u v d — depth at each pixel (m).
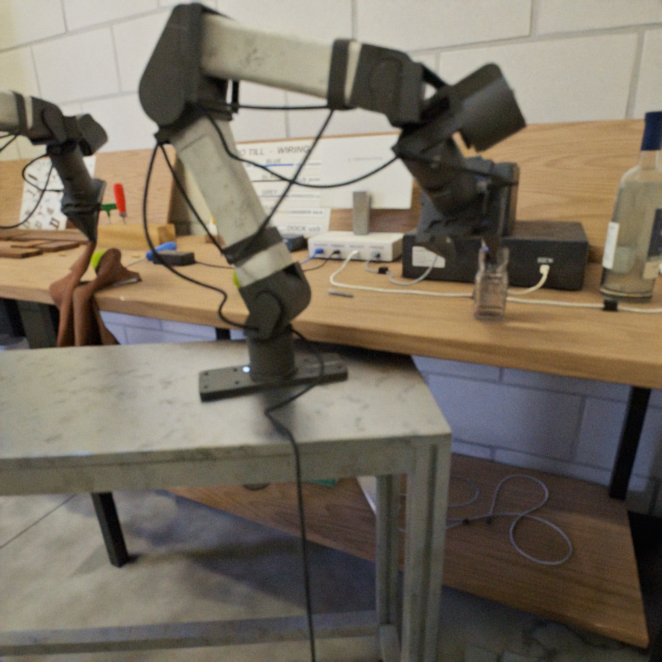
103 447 0.484
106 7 1.502
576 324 0.644
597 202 1.014
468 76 0.423
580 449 1.319
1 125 0.720
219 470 0.493
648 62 0.970
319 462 0.497
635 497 1.296
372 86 0.430
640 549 1.302
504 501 1.239
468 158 0.545
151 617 1.161
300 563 1.312
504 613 1.138
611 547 1.073
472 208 0.516
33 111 0.744
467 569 1.036
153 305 0.838
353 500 1.268
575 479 1.355
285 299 0.546
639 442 1.241
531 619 1.118
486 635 1.086
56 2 1.581
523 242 0.805
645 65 0.974
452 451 1.503
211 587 1.244
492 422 1.409
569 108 1.061
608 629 0.886
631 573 1.001
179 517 1.502
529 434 1.371
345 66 0.436
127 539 1.416
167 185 1.537
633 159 0.989
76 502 1.582
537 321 0.662
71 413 0.554
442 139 0.436
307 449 0.488
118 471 0.487
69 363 0.701
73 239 1.538
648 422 1.215
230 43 0.470
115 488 0.495
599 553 1.059
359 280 0.926
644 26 0.954
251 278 0.551
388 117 0.437
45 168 1.812
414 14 1.131
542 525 1.151
